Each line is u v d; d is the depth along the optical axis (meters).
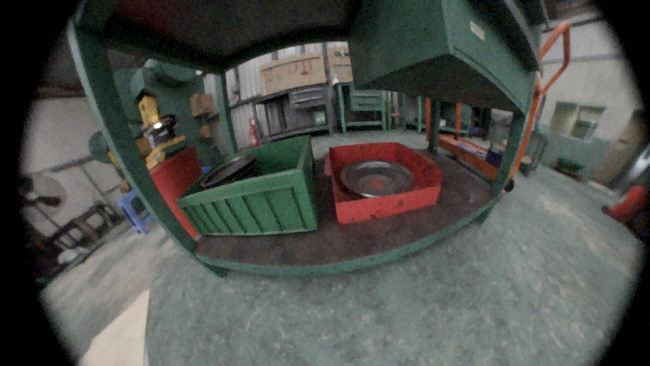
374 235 0.269
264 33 0.225
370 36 0.188
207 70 0.236
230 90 1.683
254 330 0.166
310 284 0.326
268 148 0.492
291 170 0.219
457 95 0.240
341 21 0.239
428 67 0.123
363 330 0.188
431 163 0.307
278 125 2.355
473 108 2.285
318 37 0.326
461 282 0.209
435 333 0.122
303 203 0.249
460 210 0.266
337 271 0.246
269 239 0.279
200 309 0.154
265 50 0.319
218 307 0.190
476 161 0.481
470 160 0.528
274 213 0.262
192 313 0.127
